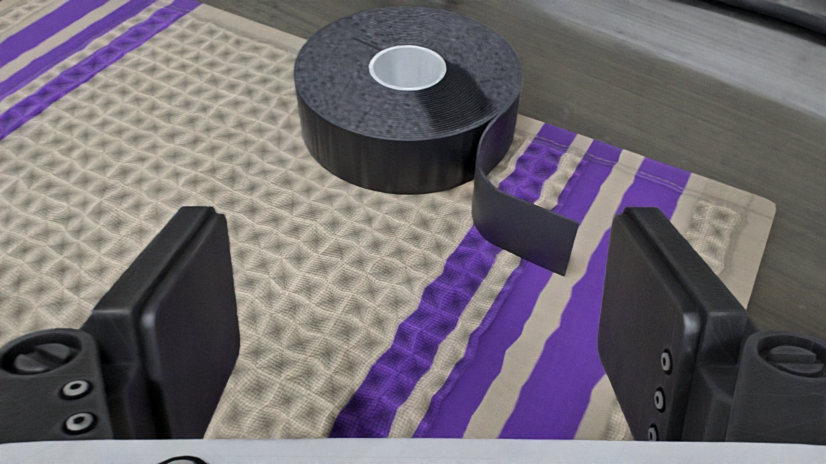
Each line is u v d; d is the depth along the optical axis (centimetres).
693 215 24.4
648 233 11.1
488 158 24.8
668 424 9.7
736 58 31.4
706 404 8.9
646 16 33.7
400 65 27.2
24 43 31.0
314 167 25.8
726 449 5.9
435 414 19.1
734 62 31.2
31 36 31.3
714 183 25.5
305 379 19.8
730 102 29.2
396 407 19.3
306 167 25.8
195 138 26.8
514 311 21.5
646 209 12.1
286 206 24.4
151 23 32.1
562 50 31.7
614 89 29.7
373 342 20.7
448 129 23.4
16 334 20.7
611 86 29.9
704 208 24.6
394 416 19.1
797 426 7.2
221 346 12.2
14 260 22.6
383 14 28.1
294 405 19.3
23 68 29.7
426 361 20.3
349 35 27.1
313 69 25.5
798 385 7.8
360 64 25.8
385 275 22.4
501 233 22.6
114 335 9.0
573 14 33.7
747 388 7.8
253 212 24.2
